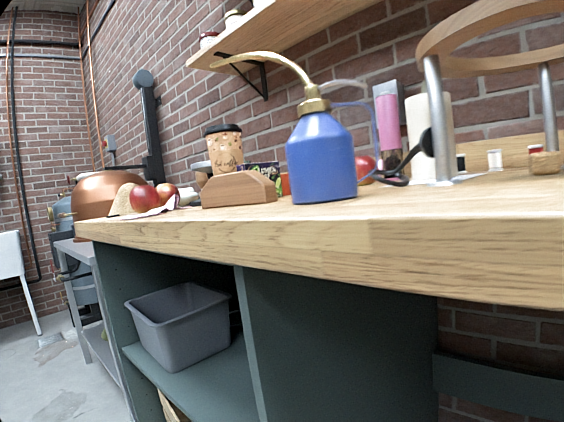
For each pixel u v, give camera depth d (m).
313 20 0.857
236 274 0.357
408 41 0.755
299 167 0.320
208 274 1.160
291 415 0.401
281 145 1.136
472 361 0.728
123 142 2.298
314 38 0.953
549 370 0.643
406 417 0.684
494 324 0.724
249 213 0.309
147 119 1.728
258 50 1.018
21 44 2.442
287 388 0.396
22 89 2.497
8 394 1.365
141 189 0.671
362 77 0.867
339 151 0.312
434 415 0.837
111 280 0.910
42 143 2.649
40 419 1.193
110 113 2.427
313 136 0.309
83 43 2.805
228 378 0.714
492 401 0.695
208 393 0.663
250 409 0.597
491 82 0.644
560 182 0.223
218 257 0.302
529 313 0.665
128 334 0.940
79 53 2.856
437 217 0.151
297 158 0.320
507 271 0.131
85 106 2.809
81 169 2.913
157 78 1.740
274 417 0.378
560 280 0.116
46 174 2.683
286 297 0.398
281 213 0.264
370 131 0.880
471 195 0.213
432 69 0.346
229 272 1.229
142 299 0.945
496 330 0.722
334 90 0.937
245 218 0.263
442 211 0.157
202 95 1.442
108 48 2.278
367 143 0.891
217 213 0.373
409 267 0.165
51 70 2.674
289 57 1.036
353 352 0.513
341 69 0.906
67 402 1.343
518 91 0.612
